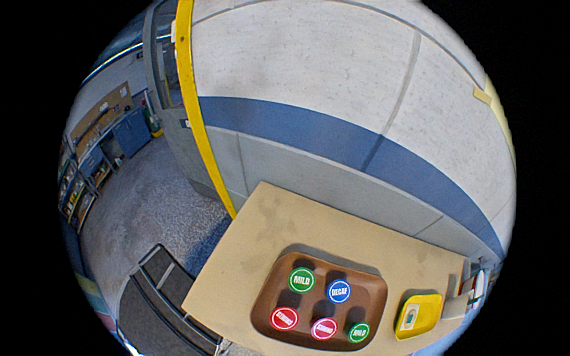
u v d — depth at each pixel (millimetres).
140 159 1680
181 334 194
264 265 195
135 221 1026
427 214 180
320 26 75
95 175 907
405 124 116
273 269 174
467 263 142
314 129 177
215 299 149
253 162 278
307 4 53
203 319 122
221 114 214
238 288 167
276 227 238
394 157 152
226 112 207
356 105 131
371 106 123
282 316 124
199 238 1100
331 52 96
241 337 115
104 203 980
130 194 1225
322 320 121
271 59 122
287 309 131
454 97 52
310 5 54
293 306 154
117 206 1050
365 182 203
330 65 108
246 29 92
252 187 351
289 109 169
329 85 127
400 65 72
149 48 223
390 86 96
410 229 228
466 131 62
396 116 116
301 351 106
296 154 221
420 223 203
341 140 173
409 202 186
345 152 183
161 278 316
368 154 170
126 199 1161
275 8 64
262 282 178
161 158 1718
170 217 1170
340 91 127
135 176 1433
